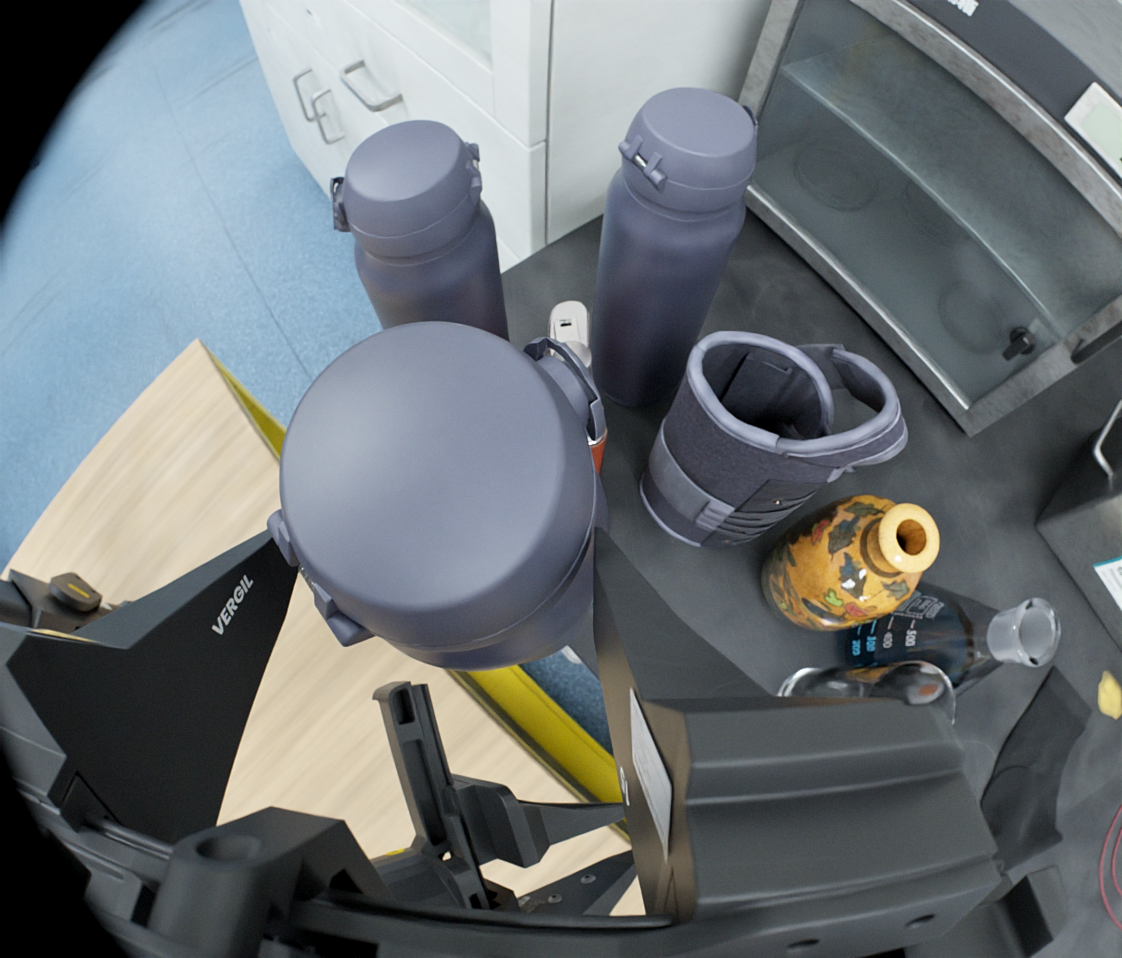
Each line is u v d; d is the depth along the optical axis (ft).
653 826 0.242
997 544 1.662
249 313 4.187
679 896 0.176
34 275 3.879
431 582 0.312
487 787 0.601
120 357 3.882
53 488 3.466
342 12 1.663
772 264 1.799
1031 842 1.374
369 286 0.891
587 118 1.469
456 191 0.771
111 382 3.812
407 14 1.355
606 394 1.582
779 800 0.174
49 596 0.781
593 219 1.751
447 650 0.376
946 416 1.750
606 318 1.274
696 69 1.563
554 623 0.484
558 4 1.036
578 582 0.486
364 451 0.317
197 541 1.233
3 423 3.457
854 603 1.128
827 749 0.170
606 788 3.263
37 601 0.712
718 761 0.165
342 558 0.305
